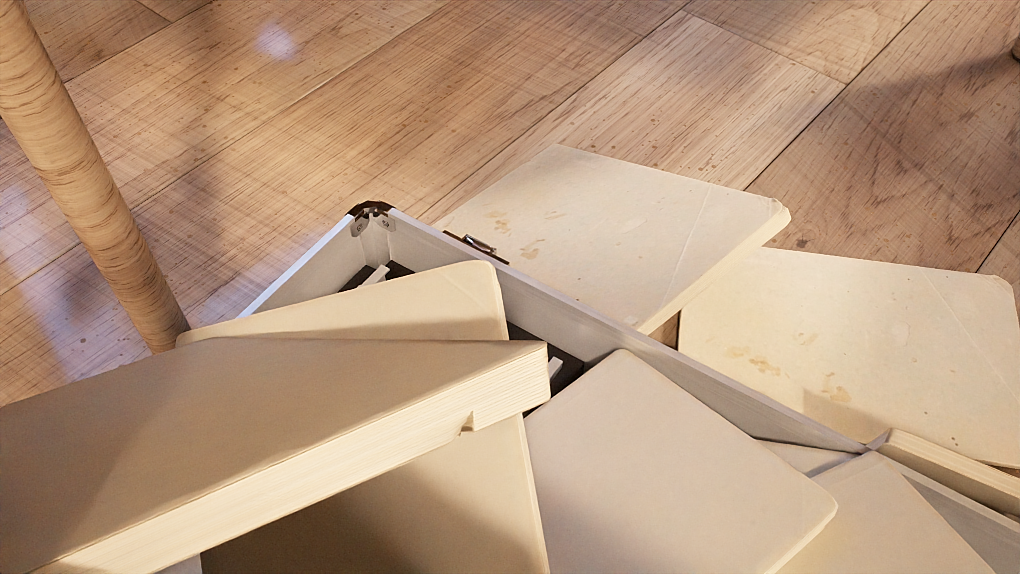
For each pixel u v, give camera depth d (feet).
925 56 2.649
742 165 2.369
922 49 2.669
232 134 2.444
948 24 2.744
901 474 1.461
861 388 1.911
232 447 0.649
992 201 2.292
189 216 2.260
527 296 1.726
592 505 1.436
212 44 2.683
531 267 1.940
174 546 0.548
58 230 2.232
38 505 0.627
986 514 1.416
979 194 2.307
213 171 2.357
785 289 2.064
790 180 2.338
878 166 2.369
